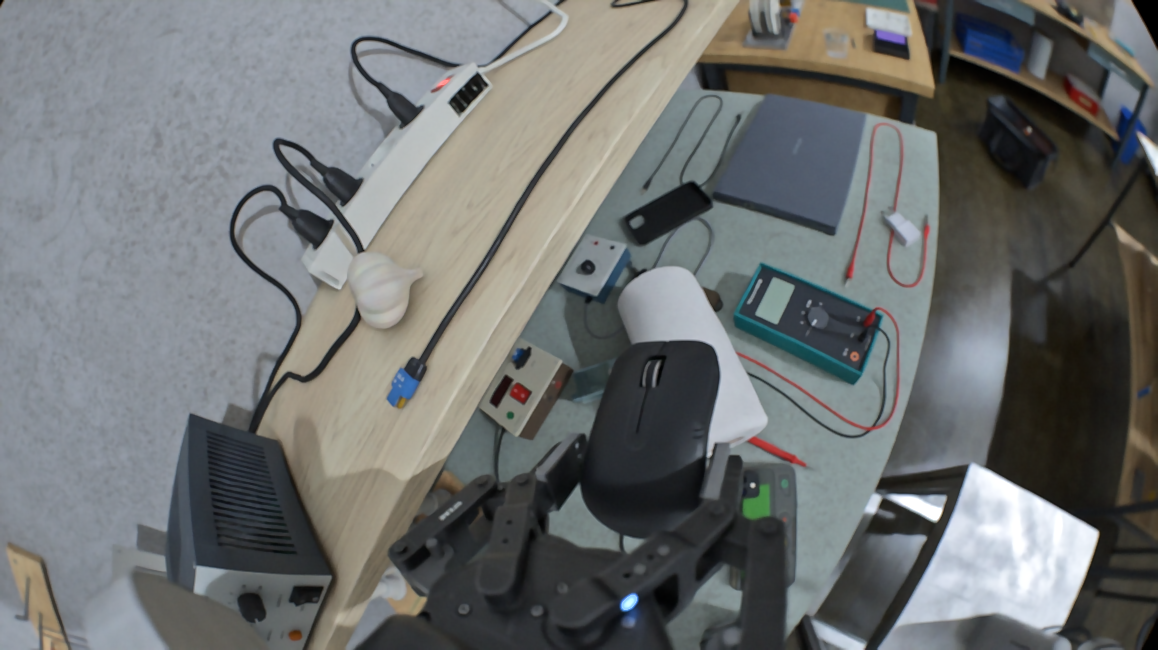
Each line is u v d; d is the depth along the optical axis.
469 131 0.332
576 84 0.278
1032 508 0.211
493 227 0.240
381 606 0.613
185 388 0.265
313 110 0.286
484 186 0.269
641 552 0.095
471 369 0.200
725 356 0.377
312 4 0.221
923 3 0.709
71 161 0.091
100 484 0.167
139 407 0.218
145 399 0.224
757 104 0.617
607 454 0.159
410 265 0.274
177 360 0.252
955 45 0.855
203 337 0.274
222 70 0.190
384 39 0.287
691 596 0.100
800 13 0.608
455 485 0.568
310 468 0.244
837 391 0.385
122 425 0.199
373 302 0.211
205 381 0.285
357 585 0.181
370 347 0.258
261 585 0.138
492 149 0.290
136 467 0.215
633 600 0.082
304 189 0.316
